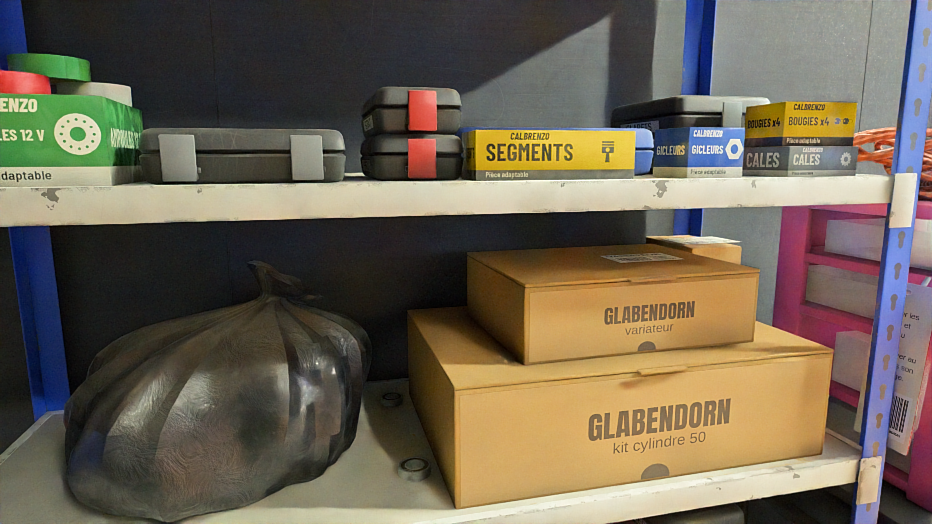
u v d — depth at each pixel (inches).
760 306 48.03
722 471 28.07
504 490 25.42
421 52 38.17
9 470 28.39
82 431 22.92
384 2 37.11
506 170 23.19
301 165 21.20
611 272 28.45
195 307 37.33
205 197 19.79
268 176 21.44
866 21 46.05
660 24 41.89
